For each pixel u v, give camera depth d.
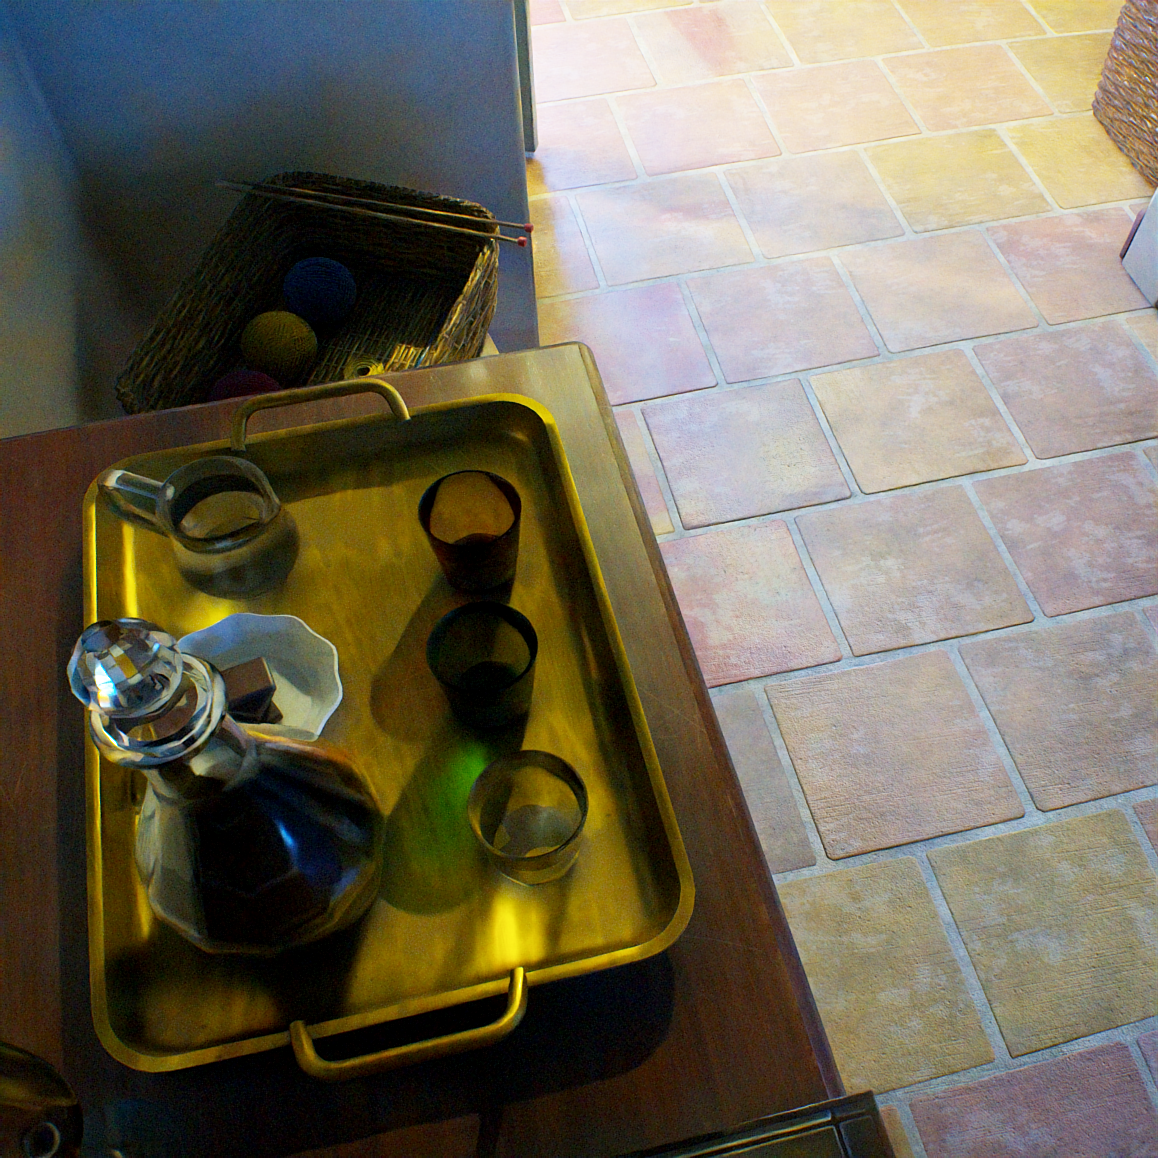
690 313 1.859
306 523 0.700
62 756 0.622
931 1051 1.248
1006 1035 1.256
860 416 1.736
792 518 1.635
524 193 1.372
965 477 1.674
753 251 1.936
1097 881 1.349
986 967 1.295
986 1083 1.229
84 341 1.139
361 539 0.694
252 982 0.553
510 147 1.313
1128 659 1.508
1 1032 0.543
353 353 1.205
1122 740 1.446
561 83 2.188
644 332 1.834
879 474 1.675
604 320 1.849
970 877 1.351
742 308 1.863
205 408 0.756
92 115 1.159
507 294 1.500
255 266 1.209
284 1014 0.545
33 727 0.631
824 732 1.452
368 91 1.213
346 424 0.709
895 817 1.391
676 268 1.914
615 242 1.949
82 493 0.718
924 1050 1.248
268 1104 0.527
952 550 1.602
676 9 2.322
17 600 0.676
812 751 1.438
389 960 0.558
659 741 0.624
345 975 0.555
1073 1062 1.239
